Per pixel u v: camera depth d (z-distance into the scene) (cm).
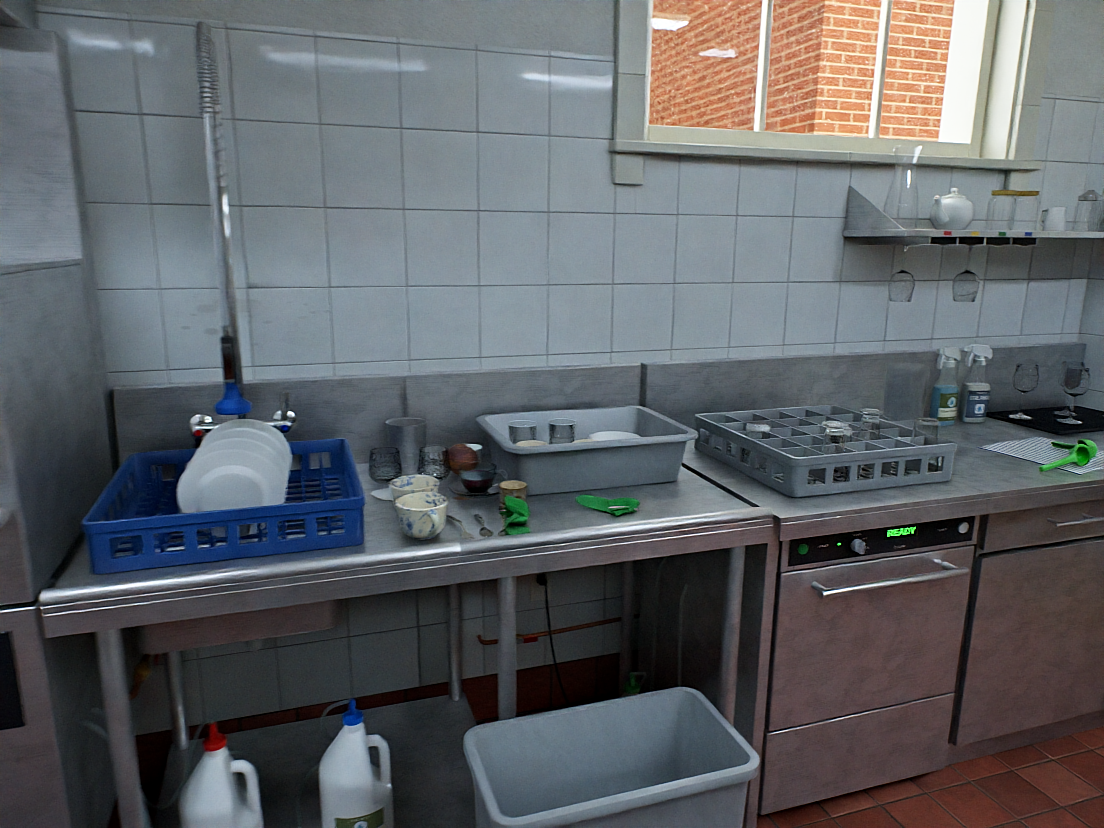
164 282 192.4
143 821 148.5
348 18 192.5
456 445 202.6
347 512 153.8
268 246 198.1
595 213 223.8
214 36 184.3
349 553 152.3
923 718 211.5
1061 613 220.0
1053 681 225.4
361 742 169.5
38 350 142.2
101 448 182.8
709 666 209.4
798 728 197.7
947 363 258.0
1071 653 225.2
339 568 144.0
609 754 160.5
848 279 256.0
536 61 209.1
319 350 207.6
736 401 246.7
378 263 207.5
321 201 199.7
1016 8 257.3
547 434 218.6
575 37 210.9
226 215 184.1
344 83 195.4
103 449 184.6
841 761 205.2
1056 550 213.6
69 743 143.4
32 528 132.6
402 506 162.1
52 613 130.0
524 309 223.1
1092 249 288.7
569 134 216.2
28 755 135.3
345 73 195.0
